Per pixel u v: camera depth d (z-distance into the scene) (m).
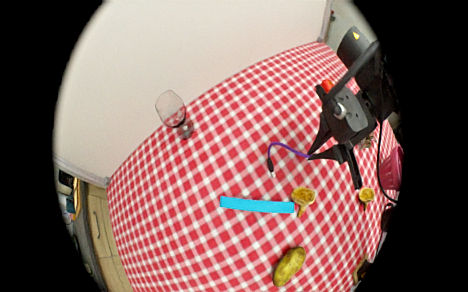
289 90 0.375
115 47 0.151
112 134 0.296
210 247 0.262
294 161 0.298
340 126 0.081
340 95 0.080
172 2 0.161
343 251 0.173
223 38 0.307
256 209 0.210
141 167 0.376
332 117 0.090
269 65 0.431
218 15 0.242
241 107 0.381
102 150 0.295
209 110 0.398
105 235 0.397
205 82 0.402
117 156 0.366
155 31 0.194
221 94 0.414
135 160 0.393
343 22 0.491
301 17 0.325
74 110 0.137
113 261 0.339
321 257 0.192
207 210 0.296
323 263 0.183
